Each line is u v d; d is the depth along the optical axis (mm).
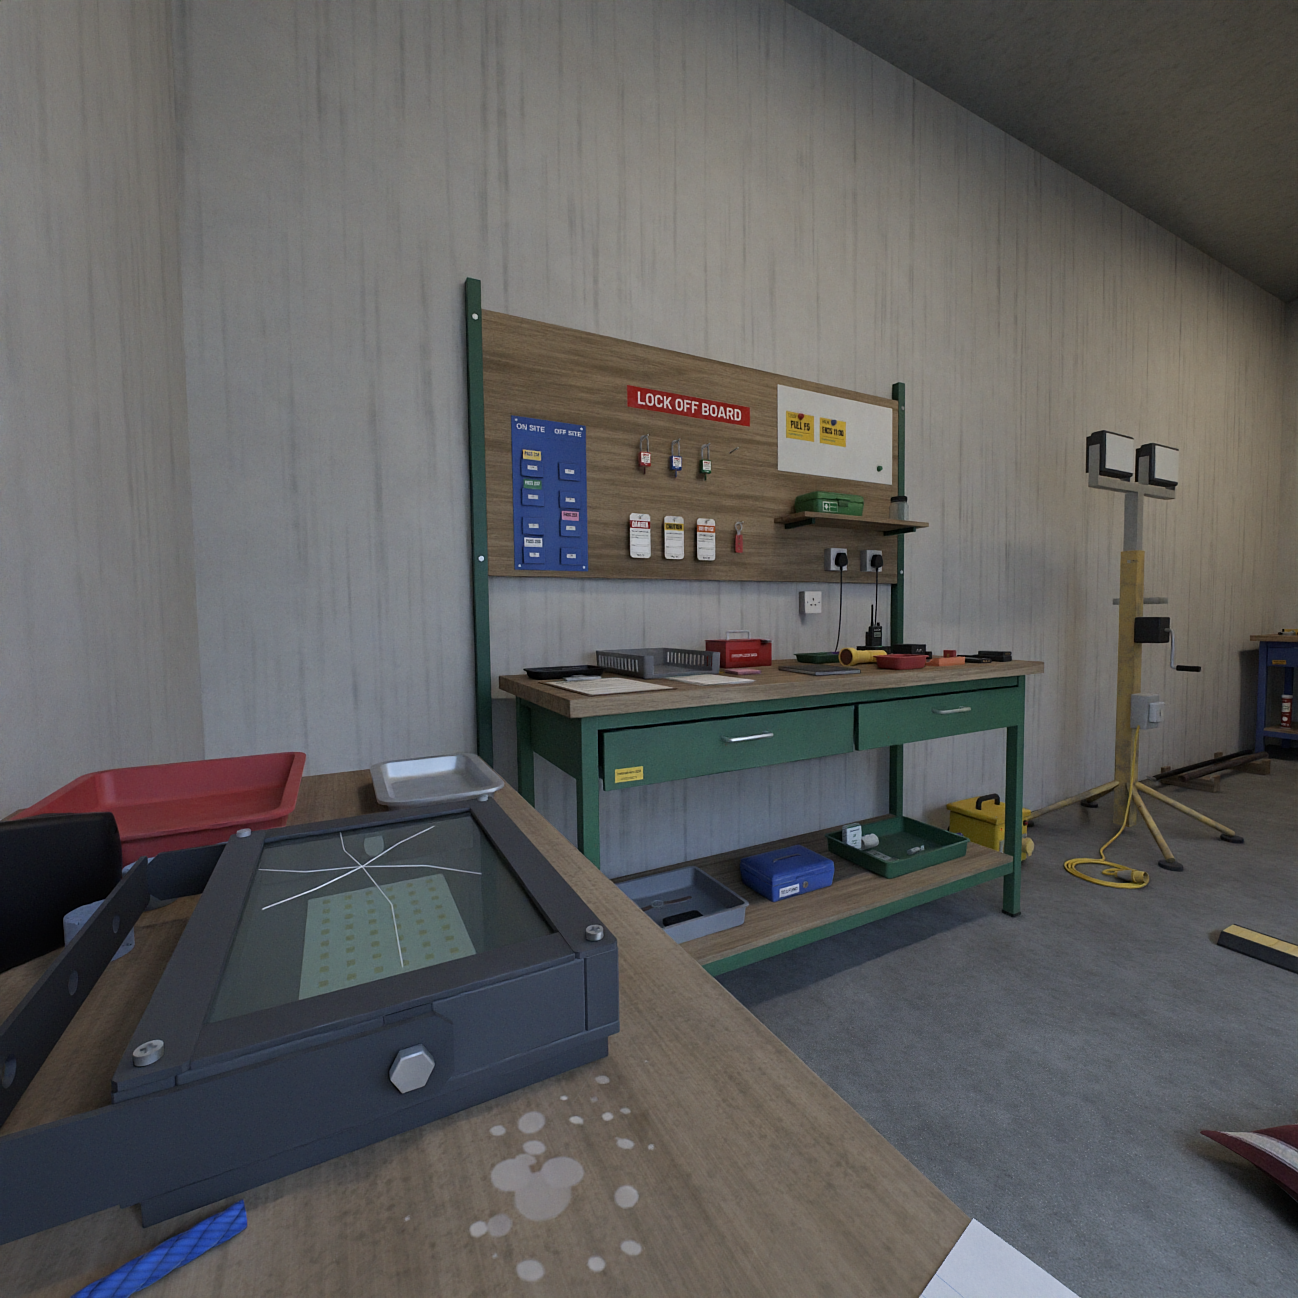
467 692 1808
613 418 1952
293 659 1595
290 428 1570
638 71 1982
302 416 1581
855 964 1825
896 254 2567
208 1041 197
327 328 1599
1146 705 2728
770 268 2263
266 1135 195
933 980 1738
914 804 2760
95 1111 176
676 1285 170
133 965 334
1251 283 4209
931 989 1697
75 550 800
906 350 2618
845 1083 1360
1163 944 1901
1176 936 1946
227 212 1487
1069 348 3192
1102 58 2485
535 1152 214
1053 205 3079
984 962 1823
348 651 1655
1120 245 3390
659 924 1650
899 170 2557
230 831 465
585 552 1923
